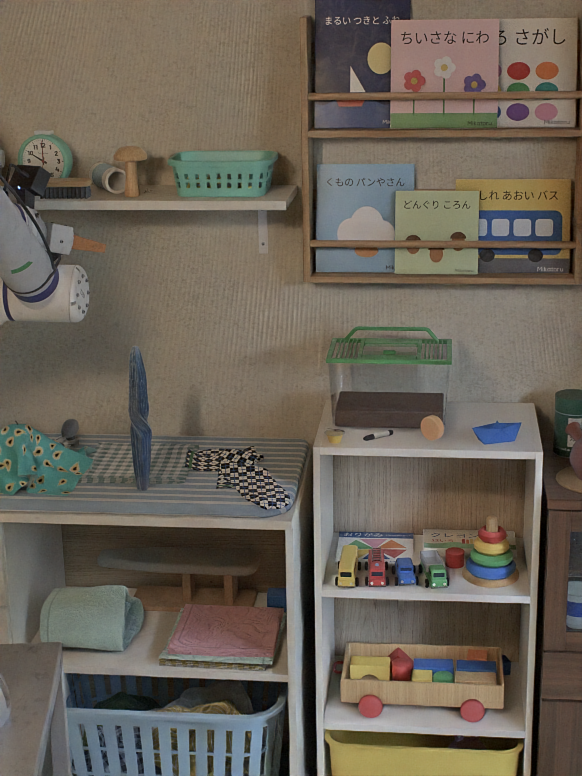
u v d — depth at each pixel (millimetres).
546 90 2583
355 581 2646
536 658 2770
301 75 2579
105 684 3082
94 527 2969
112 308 2847
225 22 2650
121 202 2582
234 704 2882
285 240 2764
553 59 2577
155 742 2804
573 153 2651
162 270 2811
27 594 2743
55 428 2941
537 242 2630
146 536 2962
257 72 2671
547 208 2659
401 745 3019
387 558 2759
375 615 2953
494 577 2636
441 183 2696
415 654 2882
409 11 2593
